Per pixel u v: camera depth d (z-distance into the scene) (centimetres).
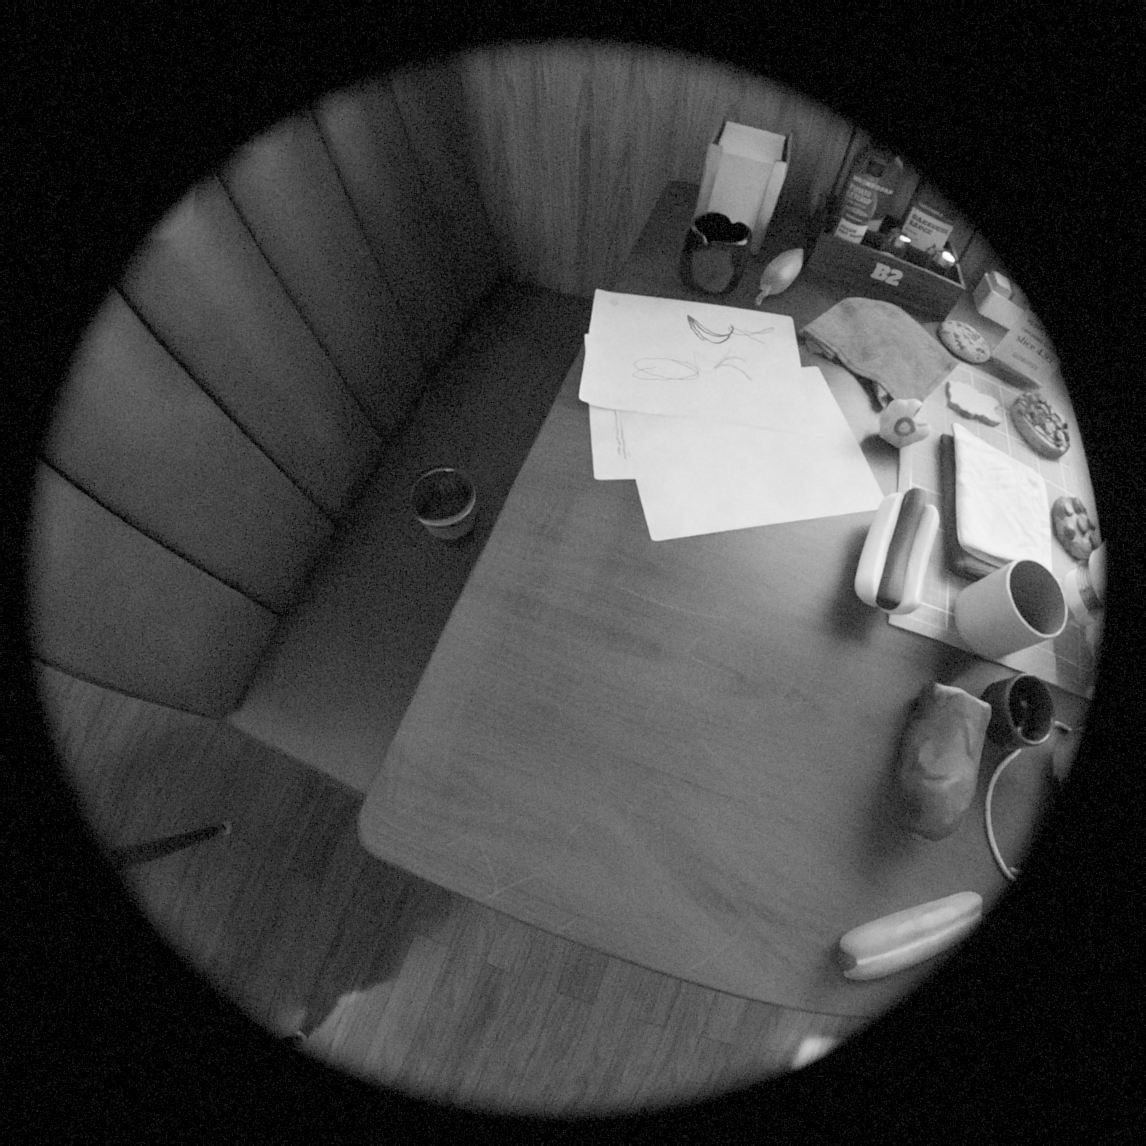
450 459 87.2
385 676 71.6
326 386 69.4
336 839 102.5
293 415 65.0
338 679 71.5
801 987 33.0
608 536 48.5
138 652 51.6
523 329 100.8
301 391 64.9
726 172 58.1
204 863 98.8
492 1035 87.3
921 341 59.0
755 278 65.4
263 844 101.3
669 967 33.9
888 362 56.8
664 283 64.3
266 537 66.4
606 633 44.5
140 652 51.8
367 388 78.6
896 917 33.2
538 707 41.9
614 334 59.8
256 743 69.8
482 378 95.3
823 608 45.6
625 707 41.9
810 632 44.7
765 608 45.6
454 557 79.5
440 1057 84.9
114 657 48.8
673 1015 89.0
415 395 91.2
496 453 87.8
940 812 33.0
